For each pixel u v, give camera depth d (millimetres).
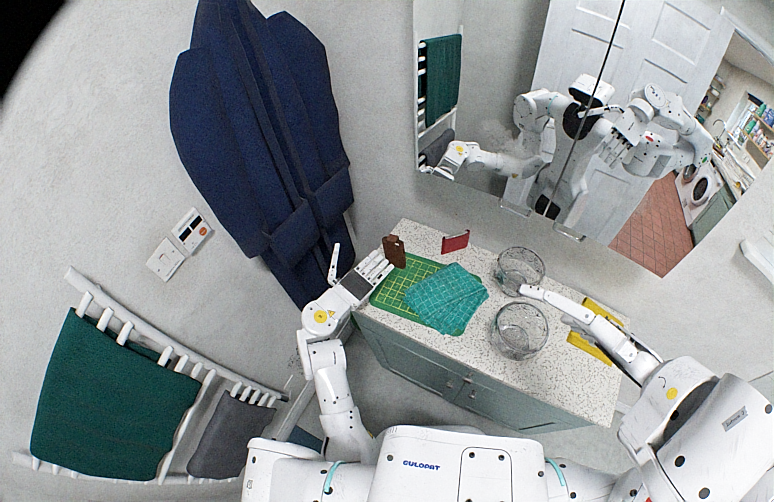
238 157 435
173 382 490
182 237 463
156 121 269
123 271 341
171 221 429
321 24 420
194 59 217
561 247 774
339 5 364
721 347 669
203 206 501
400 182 856
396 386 1536
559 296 246
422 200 886
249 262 741
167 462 495
